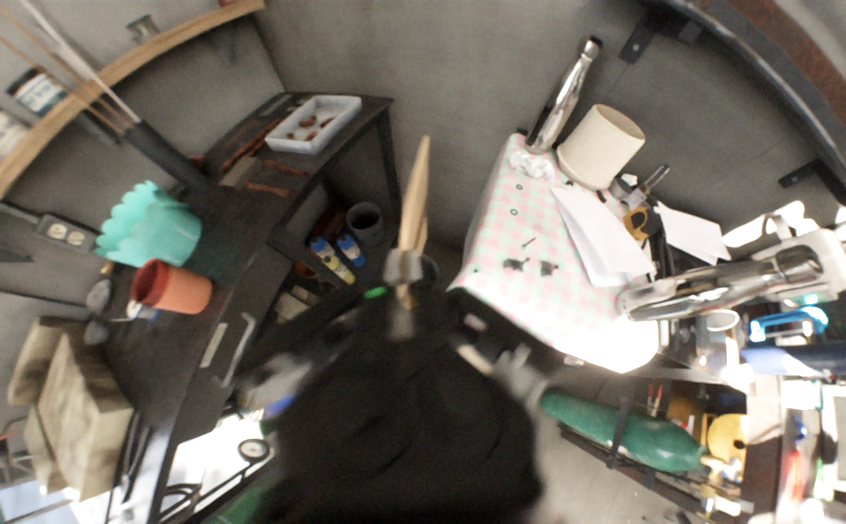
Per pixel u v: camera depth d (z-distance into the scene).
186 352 0.238
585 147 0.318
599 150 0.299
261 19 0.312
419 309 0.074
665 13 0.109
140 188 0.222
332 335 0.087
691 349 0.268
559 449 0.917
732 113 0.167
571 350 0.331
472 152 0.619
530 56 0.301
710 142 0.234
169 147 0.245
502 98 0.417
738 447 0.409
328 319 0.073
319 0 0.272
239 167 0.349
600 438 0.568
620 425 0.481
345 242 0.817
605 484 0.816
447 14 0.274
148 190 0.234
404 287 0.201
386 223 1.166
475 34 0.298
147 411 0.192
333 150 0.395
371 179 0.959
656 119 0.276
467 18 0.272
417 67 0.409
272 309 0.968
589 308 0.288
